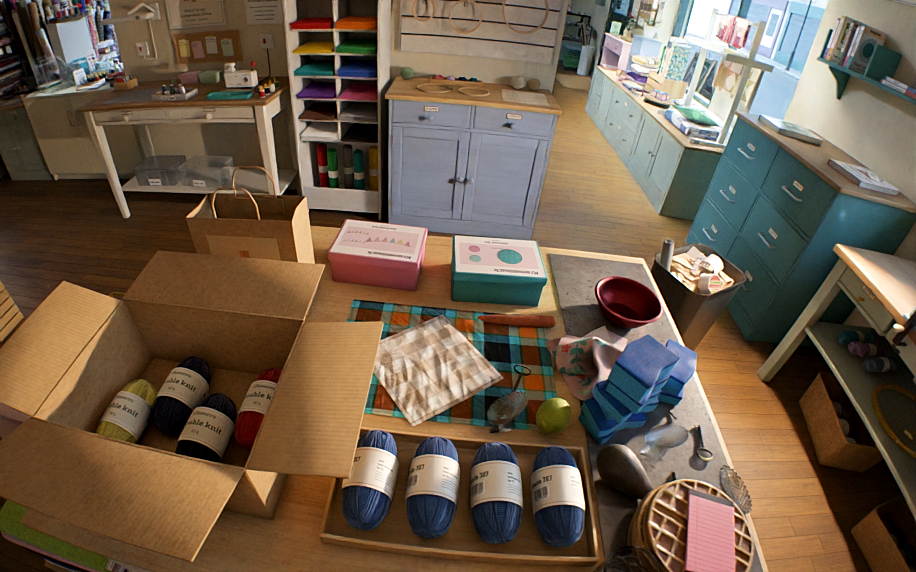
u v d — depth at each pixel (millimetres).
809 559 1168
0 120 2823
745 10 2930
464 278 942
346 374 597
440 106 2149
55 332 620
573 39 6955
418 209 2564
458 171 2378
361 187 2744
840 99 1874
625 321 896
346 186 2820
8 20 2733
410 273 978
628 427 707
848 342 1456
